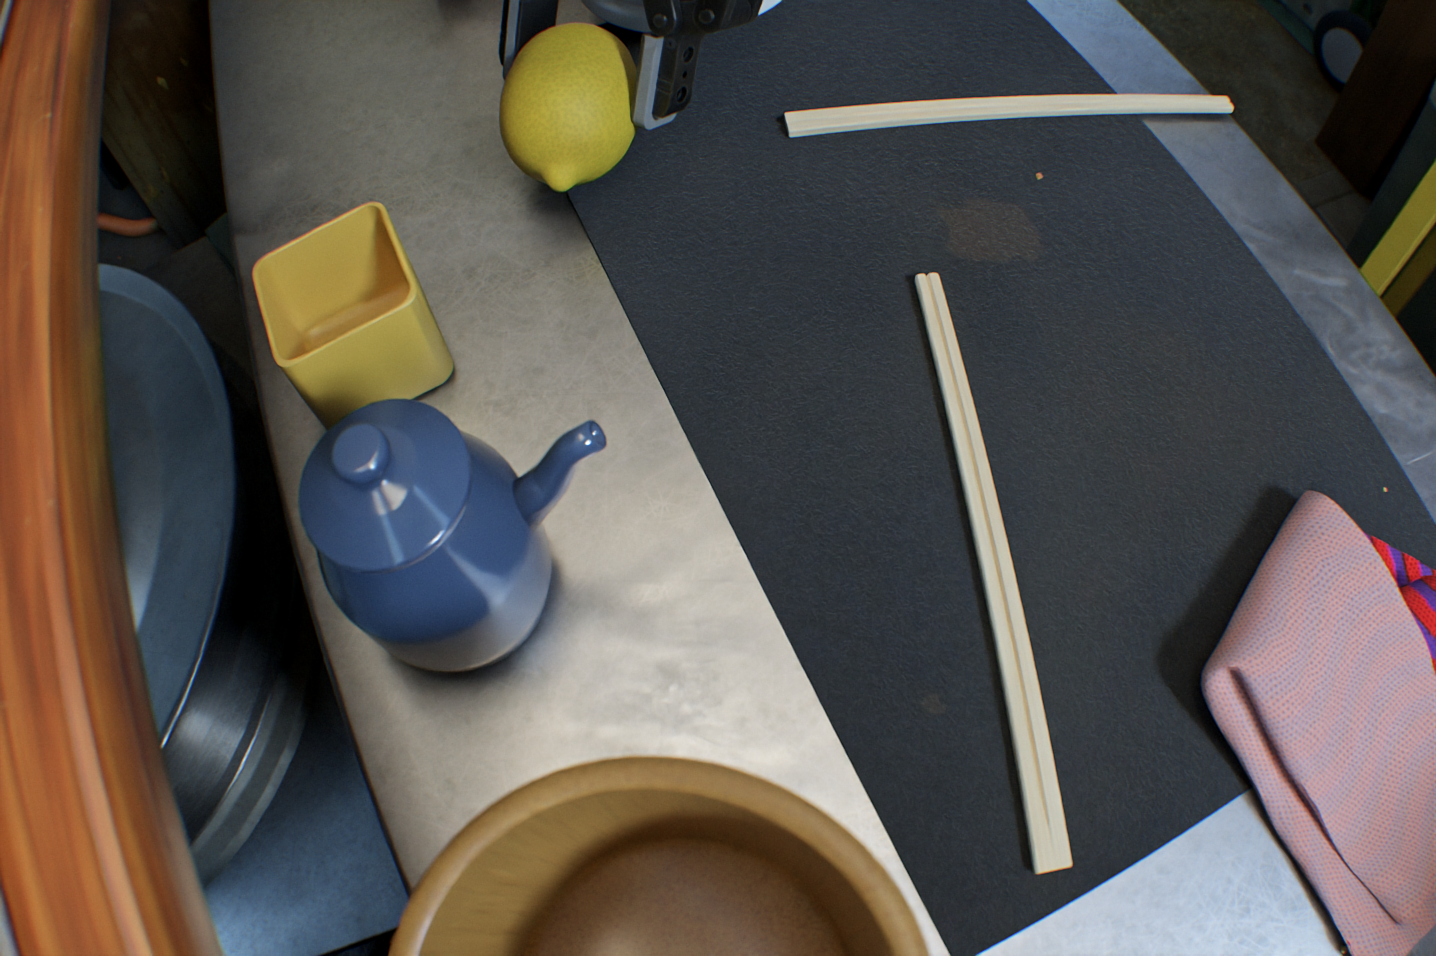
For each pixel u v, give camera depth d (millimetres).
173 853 122
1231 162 388
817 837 156
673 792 168
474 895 179
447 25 423
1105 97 391
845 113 383
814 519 319
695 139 384
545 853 201
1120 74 408
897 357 343
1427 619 283
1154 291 356
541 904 234
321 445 239
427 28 423
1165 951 266
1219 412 335
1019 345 345
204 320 718
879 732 293
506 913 207
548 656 305
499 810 167
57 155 162
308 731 591
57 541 127
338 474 219
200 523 542
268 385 344
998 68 403
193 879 124
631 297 353
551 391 341
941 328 343
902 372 340
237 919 540
